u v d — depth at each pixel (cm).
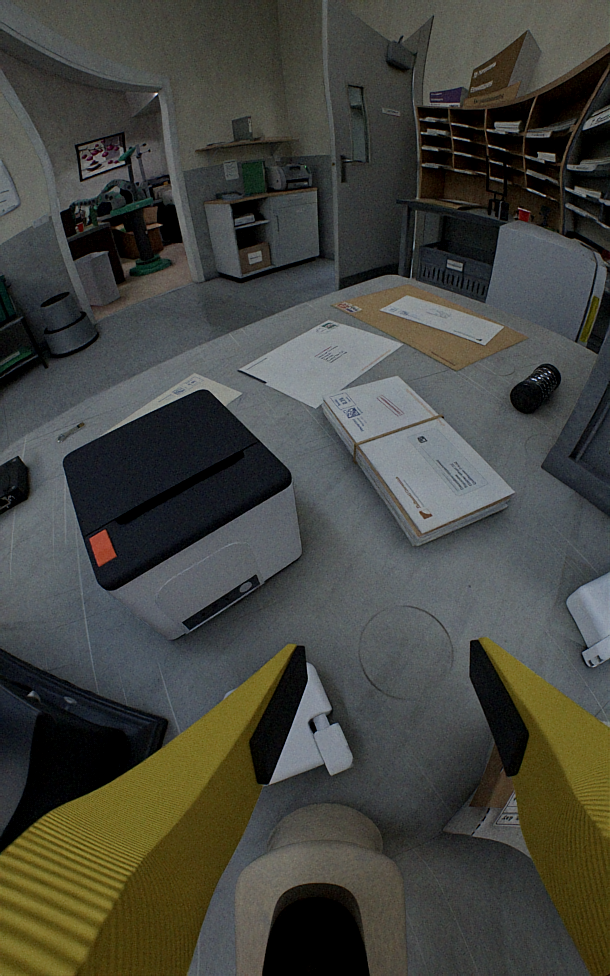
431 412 39.5
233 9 158.7
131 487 23.1
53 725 13.9
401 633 26.5
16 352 221.8
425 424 38.2
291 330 61.4
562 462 33.8
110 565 19.1
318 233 335.3
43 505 37.4
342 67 120.4
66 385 209.0
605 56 89.6
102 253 288.5
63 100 275.0
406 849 15.6
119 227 424.9
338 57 116.1
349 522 33.7
